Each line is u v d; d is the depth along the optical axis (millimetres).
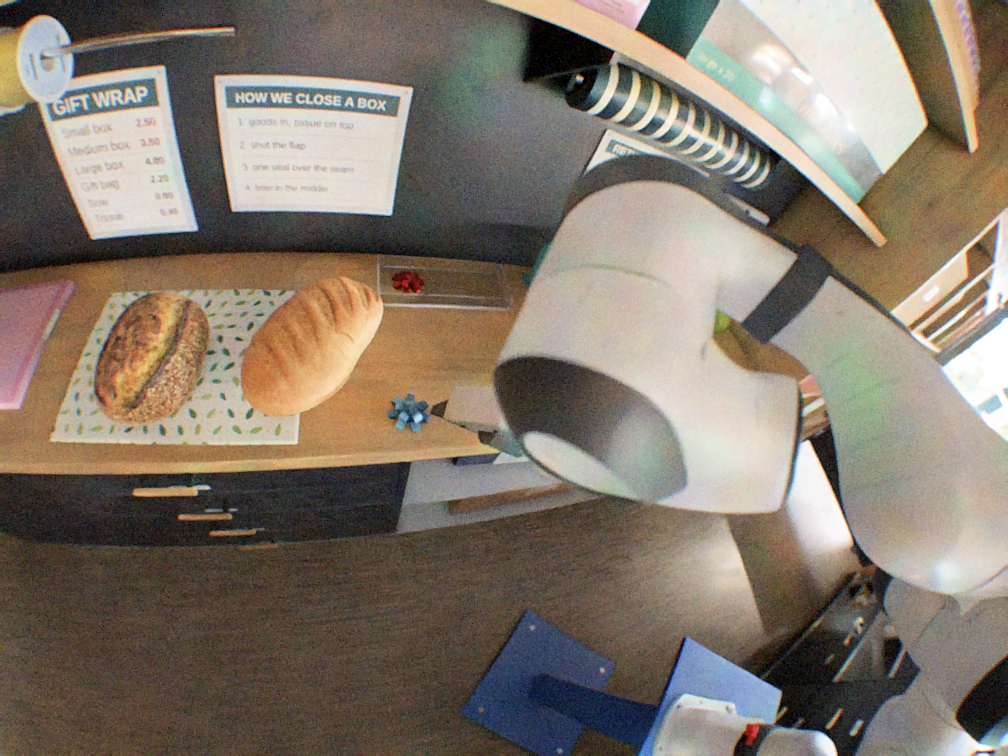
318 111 422
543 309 144
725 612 1473
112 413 316
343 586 1071
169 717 600
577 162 625
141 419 340
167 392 358
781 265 163
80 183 318
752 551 1731
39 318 330
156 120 320
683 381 127
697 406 130
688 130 472
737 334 1025
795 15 214
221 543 859
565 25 225
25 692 354
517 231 744
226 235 539
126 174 356
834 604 1571
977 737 70
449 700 973
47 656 471
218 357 466
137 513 532
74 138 262
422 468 906
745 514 1859
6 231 280
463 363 624
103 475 373
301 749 724
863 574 1772
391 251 704
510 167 607
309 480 569
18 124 185
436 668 1023
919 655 148
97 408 344
